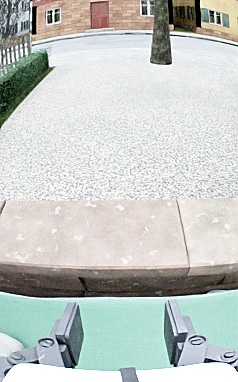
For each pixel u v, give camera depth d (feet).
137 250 2.108
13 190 6.343
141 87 11.763
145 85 11.999
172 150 7.495
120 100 10.494
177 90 11.471
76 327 0.447
